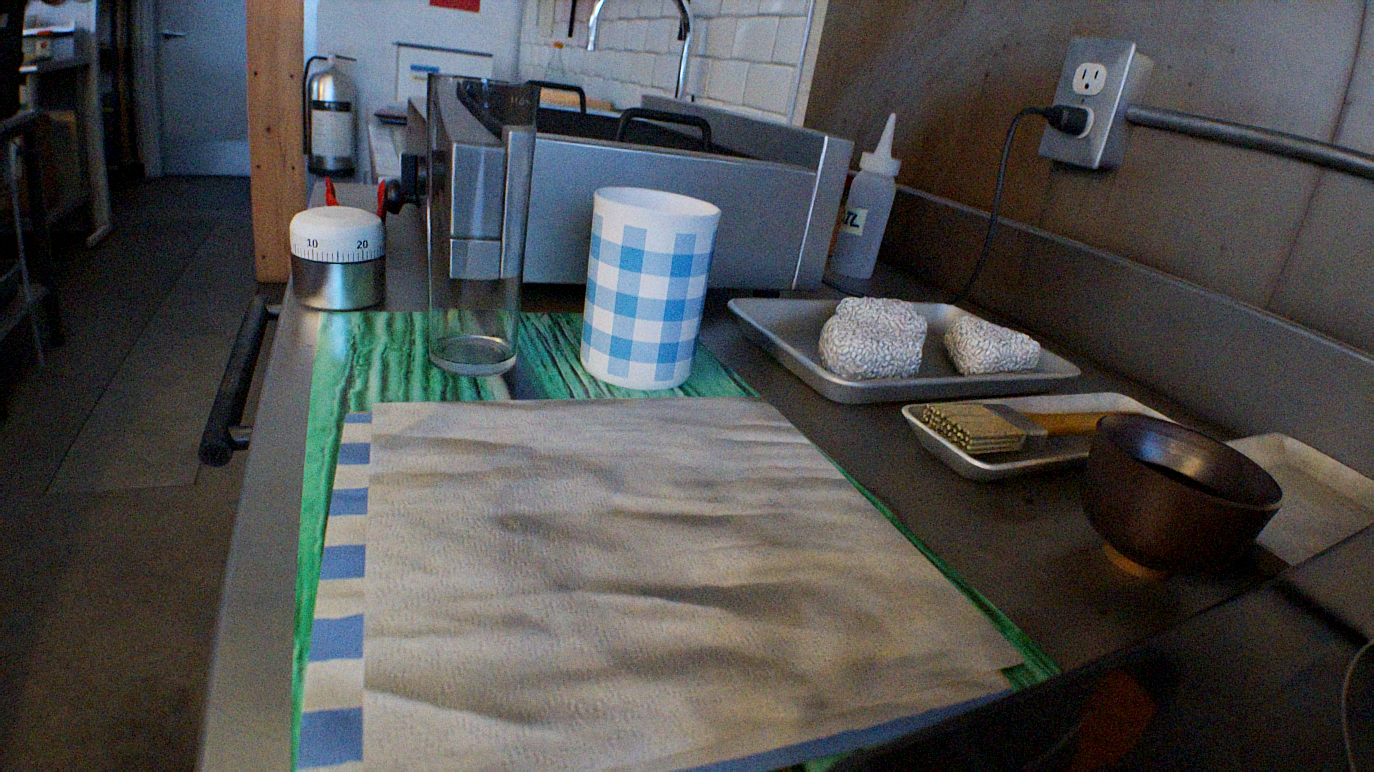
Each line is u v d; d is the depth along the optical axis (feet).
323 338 1.334
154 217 11.849
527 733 0.614
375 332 1.402
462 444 1.047
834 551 0.954
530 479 0.991
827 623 0.817
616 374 1.338
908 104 2.821
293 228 1.410
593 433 1.146
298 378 1.178
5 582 3.919
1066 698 0.488
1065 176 2.195
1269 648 0.571
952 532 1.076
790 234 1.940
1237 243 1.726
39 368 6.417
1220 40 1.704
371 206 2.421
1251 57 1.635
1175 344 1.862
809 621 0.816
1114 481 0.982
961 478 1.250
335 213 1.456
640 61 5.395
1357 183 1.439
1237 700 0.504
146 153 14.419
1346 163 1.414
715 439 1.198
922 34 2.718
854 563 0.936
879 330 1.591
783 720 0.676
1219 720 0.482
